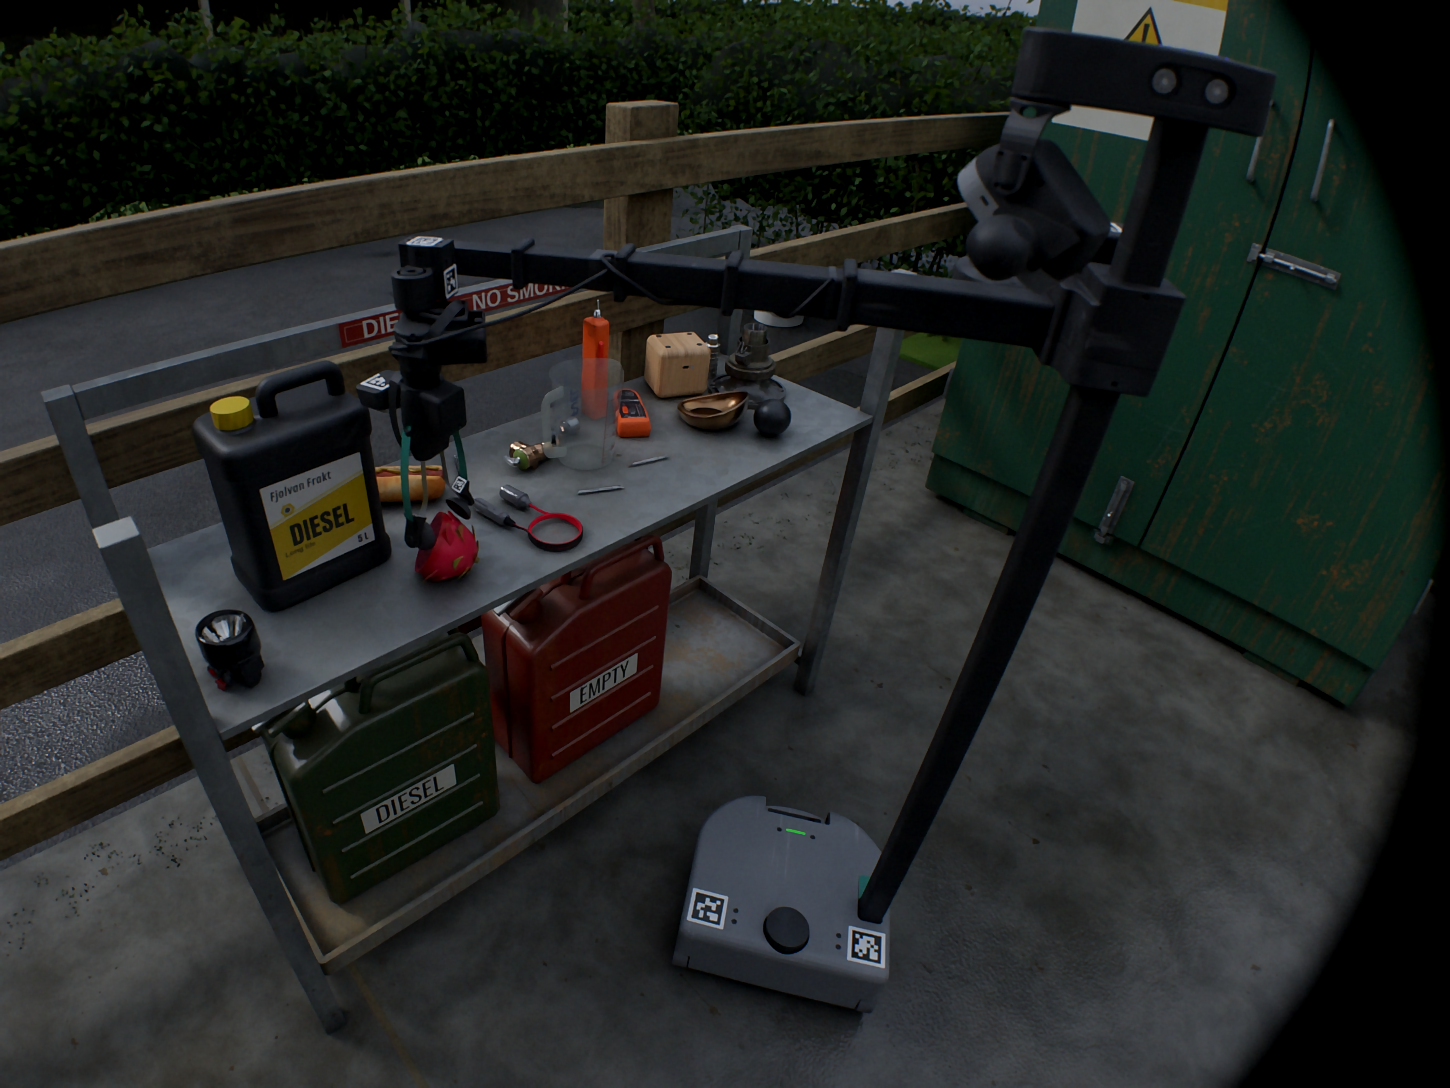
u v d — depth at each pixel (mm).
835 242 1878
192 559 1049
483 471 1247
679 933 1225
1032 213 543
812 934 1197
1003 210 559
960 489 2459
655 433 1357
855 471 1493
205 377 988
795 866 1300
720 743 1721
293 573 948
